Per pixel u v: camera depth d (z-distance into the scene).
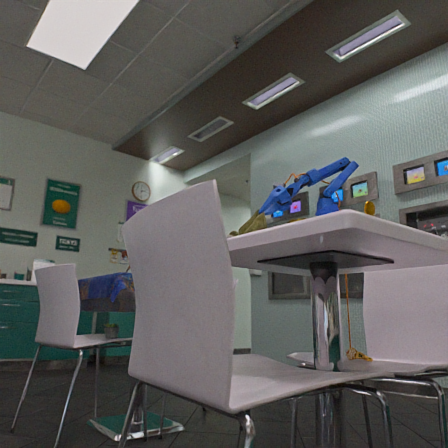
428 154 3.236
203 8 3.077
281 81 3.910
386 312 1.395
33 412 2.239
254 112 4.474
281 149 4.616
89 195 5.245
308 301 3.947
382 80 3.698
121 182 5.580
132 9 3.071
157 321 0.798
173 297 0.742
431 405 2.634
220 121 4.802
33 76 4.004
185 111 4.488
